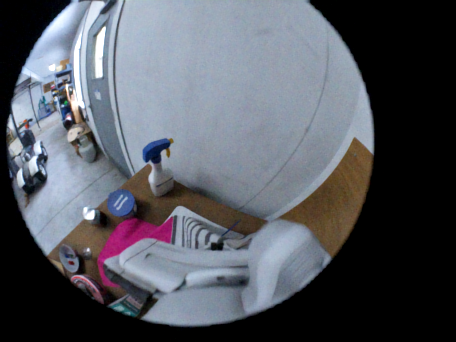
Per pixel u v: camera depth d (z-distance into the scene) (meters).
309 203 0.158
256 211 0.394
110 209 0.244
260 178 0.311
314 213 0.116
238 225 0.317
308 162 0.192
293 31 0.069
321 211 0.093
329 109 0.102
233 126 0.284
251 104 0.231
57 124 2.043
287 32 0.081
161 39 0.237
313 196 0.155
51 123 2.002
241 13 0.108
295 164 0.222
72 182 0.892
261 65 0.170
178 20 0.180
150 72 0.324
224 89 0.247
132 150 0.697
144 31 0.236
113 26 0.242
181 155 0.450
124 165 1.040
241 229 0.301
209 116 0.306
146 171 0.496
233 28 0.146
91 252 0.116
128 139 0.652
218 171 0.391
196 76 0.263
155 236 0.252
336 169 0.093
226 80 0.233
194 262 0.058
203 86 0.270
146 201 0.368
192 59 0.241
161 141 0.288
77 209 0.648
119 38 0.290
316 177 0.181
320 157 0.159
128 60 0.338
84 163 1.253
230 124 0.286
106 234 0.205
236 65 0.201
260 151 0.273
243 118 0.259
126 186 0.401
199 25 0.173
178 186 0.457
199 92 0.284
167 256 0.064
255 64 0.176
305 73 0.113
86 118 1.217
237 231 0.295
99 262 0.099
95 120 1.026
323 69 0.070
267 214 0.368
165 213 0.342
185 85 0.293
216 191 0.456
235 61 0.196
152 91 0.362
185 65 0.259
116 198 0.284
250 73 0.194
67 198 0.667
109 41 0.327
